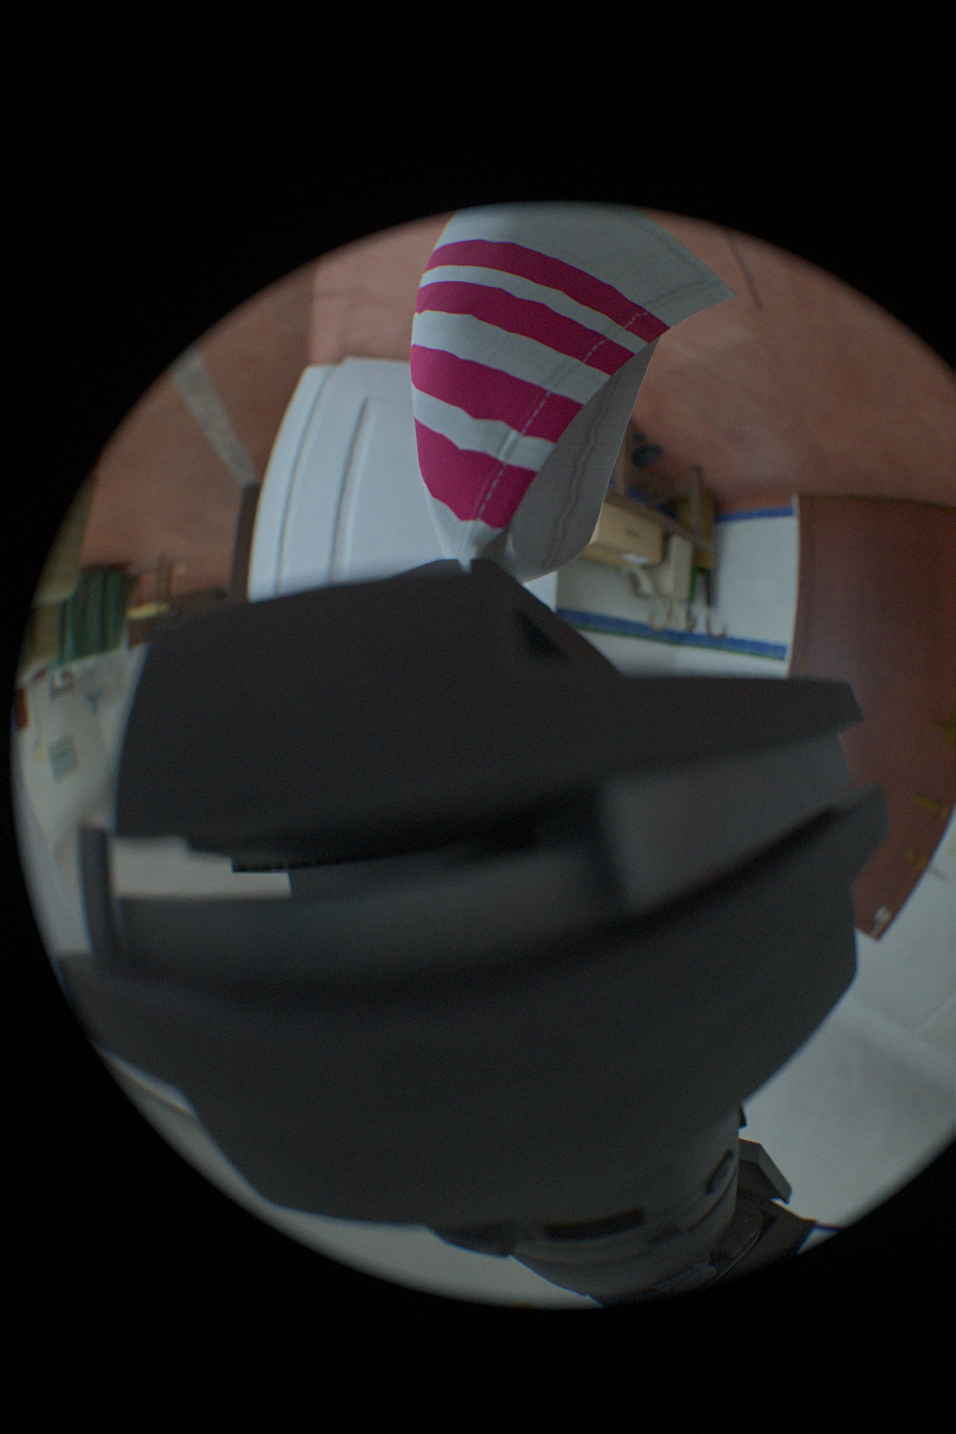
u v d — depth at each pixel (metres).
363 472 0.550
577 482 0.064
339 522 0.584
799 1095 0.590
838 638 1.045
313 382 0.299
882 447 0.350
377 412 0.468
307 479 0.463
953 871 0.592
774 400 0.442
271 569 0.539
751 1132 0.507
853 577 0.896
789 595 1.202
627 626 1.582
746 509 1.230
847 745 1.088
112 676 1.223
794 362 0.238
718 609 1.572
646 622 1.648
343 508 0.573
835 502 0.822
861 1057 0.612
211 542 1.081
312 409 0.362
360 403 0.420
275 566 0.537
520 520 0.070
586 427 0.059
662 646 1.783
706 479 1.134
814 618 1.124
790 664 1.275
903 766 0.850
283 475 0.432
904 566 0.658
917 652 0.723
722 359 0.351
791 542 1.101
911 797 0.818
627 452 0.826
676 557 1.181
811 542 1.012
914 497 0.457
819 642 1.132
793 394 0.372
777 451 0.714
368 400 0.430
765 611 1.337
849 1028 0.809
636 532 1.029
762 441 0.692
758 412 0.536
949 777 0.649
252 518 0.846
